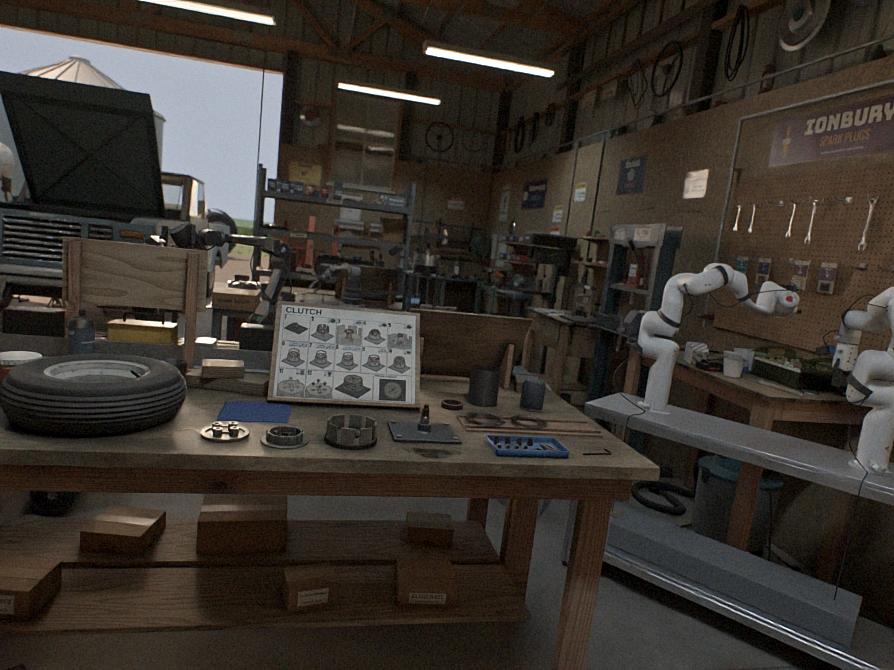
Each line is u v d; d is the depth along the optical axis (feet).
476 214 29.339
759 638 7.651
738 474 9.514
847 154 9.535
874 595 8.535
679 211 13.865
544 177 22.419
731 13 12.790
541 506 10.381
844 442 9.195
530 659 6.760
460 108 28.787
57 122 21.012
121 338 6.526
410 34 27.395
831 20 10.613
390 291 13.229
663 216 14.492
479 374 6.403
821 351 8.180
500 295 25.871
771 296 8.178
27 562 5.800
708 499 9.764
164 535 7.112
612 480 5.336
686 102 14.705
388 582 6.683
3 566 5.696
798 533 9.901
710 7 13.521
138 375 5.023
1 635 5.268
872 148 9.109
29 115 20.744
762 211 11.172
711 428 7.905
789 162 10.706
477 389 6.429
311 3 26.572
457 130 28.940
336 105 27.383
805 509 9.802
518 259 22.540
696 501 10.096
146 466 4.240
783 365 9.120
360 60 27.139
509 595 6.703
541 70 18.030
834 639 6.913
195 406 5.351
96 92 20.383
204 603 5.958
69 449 4.128
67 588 5.944
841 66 10.341
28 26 24.127
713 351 11.972
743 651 7.348
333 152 27.714
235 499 7.376
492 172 29.298
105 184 22.802
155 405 4.584
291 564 6.911
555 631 7.313
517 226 25.011
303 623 5.852
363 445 4.772
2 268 18.400
